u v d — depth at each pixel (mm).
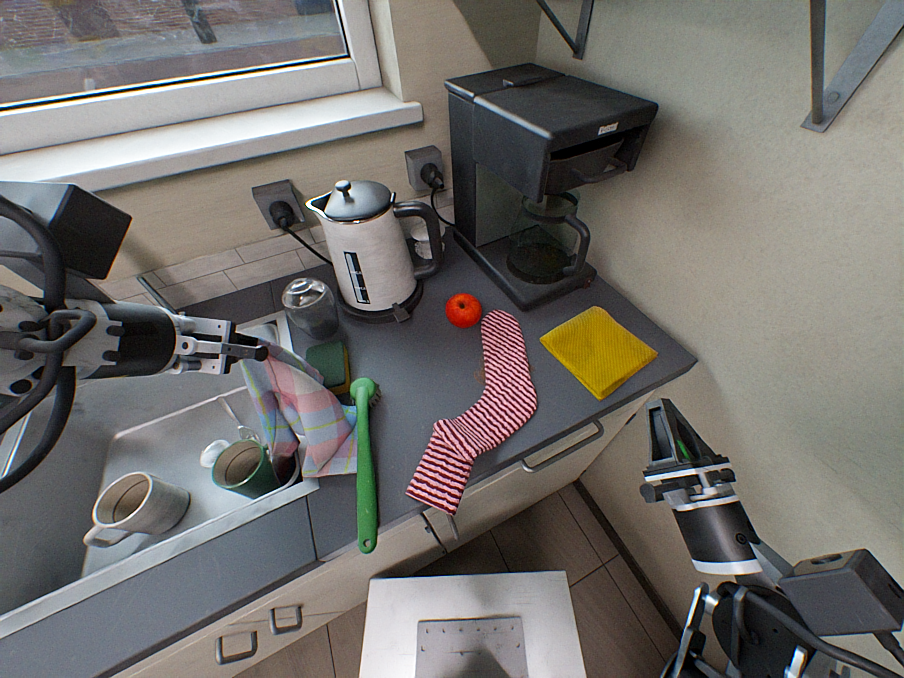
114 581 396
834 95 330
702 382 597
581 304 657
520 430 497
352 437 496
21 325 165
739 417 556
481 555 1148
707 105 436
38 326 170
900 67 294
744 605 260
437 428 465
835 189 357
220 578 396
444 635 664
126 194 546
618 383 538
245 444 576
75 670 350
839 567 218
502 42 630
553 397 530
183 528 569
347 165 662
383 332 632
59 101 543
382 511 435
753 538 271
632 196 588
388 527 442
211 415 705
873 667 203
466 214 687
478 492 626
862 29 304
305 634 948
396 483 456
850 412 417
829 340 409
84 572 533
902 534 414
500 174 512
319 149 621
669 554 884
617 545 1126
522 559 1136
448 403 531
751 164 416
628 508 989
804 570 238
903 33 286
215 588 390
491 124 482
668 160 508
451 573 1120
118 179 507
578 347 583
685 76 447
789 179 388
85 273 191
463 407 525
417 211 532
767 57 368
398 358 592
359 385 517
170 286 660
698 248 515
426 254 744
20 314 166
